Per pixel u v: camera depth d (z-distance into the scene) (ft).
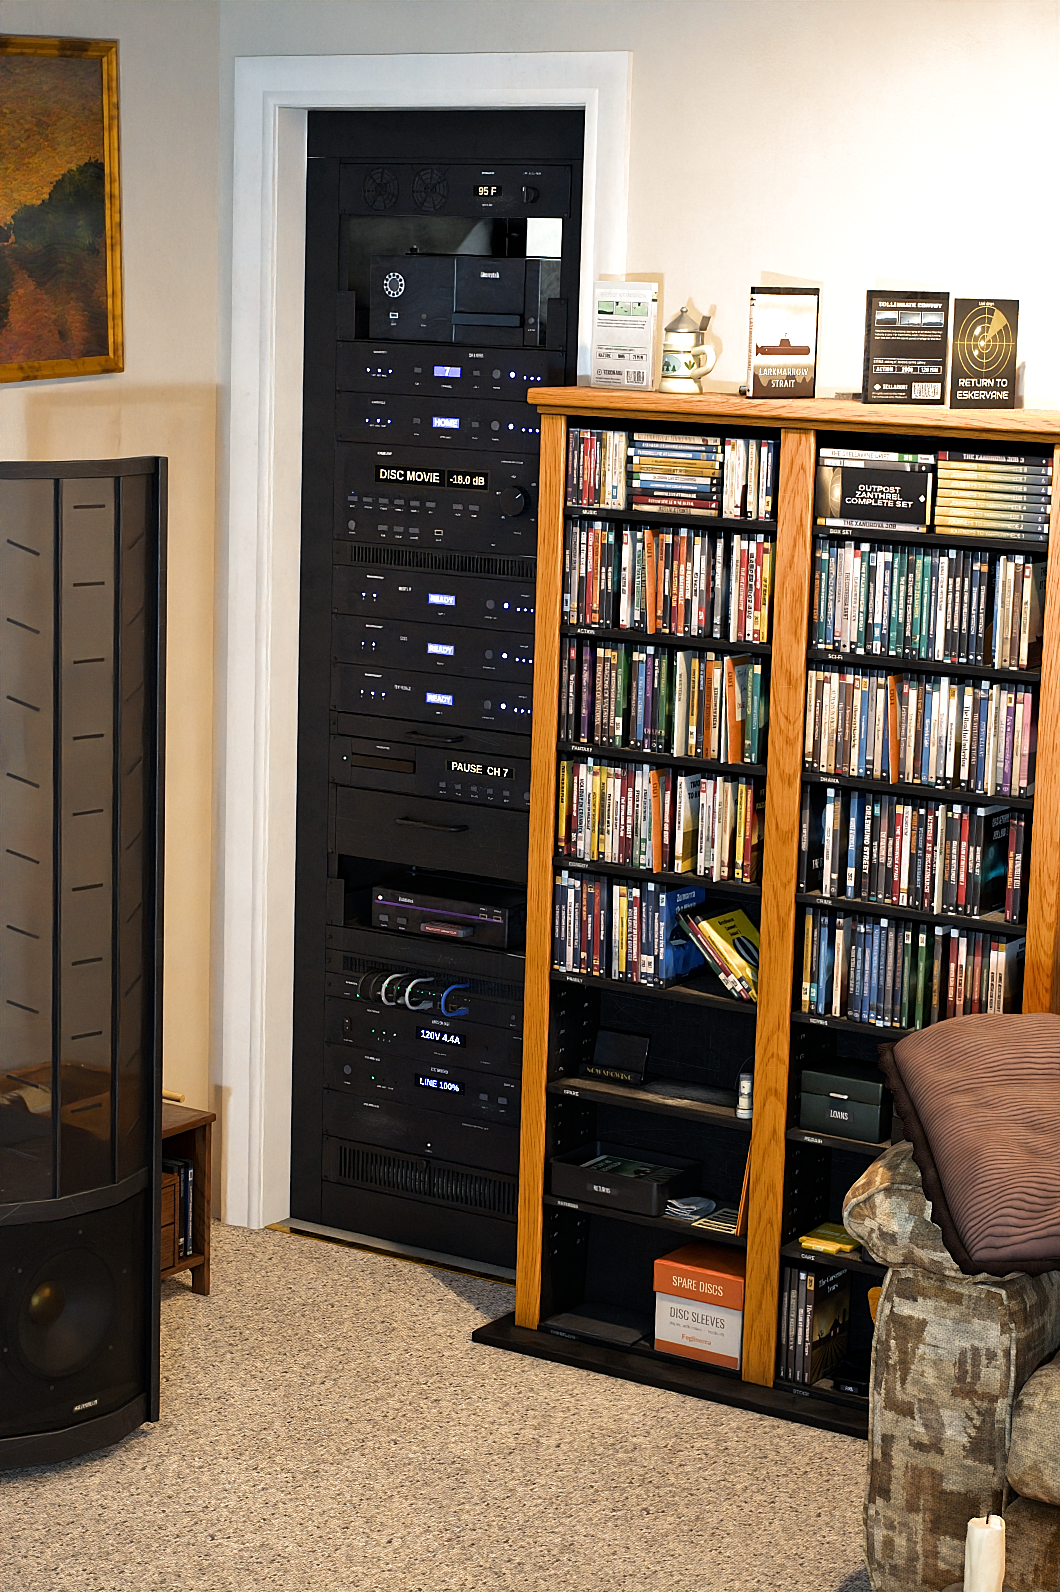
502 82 17.020
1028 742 15.166
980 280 15.682
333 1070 18.910
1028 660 15.147
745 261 16.390
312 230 18.209
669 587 16.149
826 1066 16.219
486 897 18.396
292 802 18.793
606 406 16.098
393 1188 18.763
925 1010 15.696
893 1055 13.601
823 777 15.762
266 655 18.427
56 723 14.454
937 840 15.451
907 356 15.494
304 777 18.754
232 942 18.801
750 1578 14.152
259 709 18.484
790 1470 15.438
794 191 16.183
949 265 15.763
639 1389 16.492
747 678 15.976
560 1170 16.967
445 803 18.197
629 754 16.373
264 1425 15.834
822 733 15.775
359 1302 17.739
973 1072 13.156
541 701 16.615
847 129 15.974
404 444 18.040
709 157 16.427
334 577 18.434
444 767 18.176
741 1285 16.422
